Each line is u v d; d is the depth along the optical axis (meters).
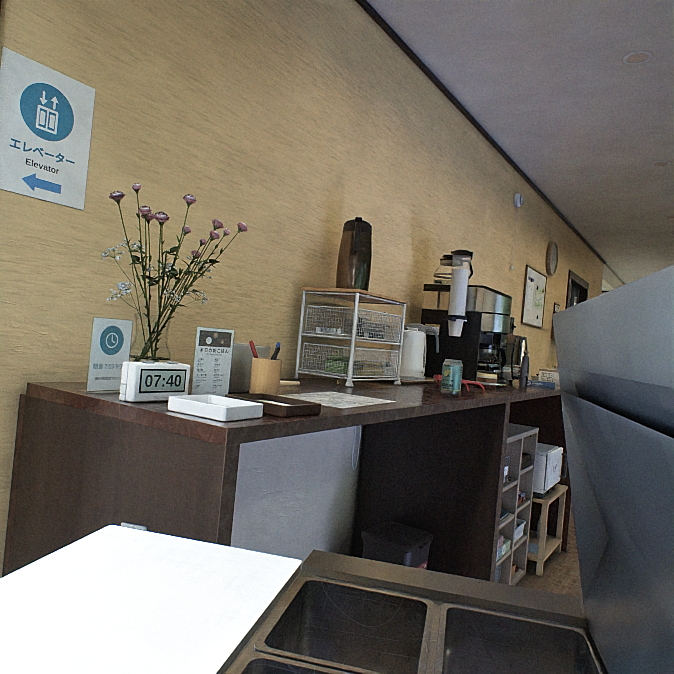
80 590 0.627
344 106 2.198
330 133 2.134
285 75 1.895
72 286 1.319
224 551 0.774
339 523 2.392
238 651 0.552
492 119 3.264
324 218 2.141
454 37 2.441
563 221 5.425
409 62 2.614
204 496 0.912
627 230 5.656
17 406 1.234
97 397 1.096
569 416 0.638
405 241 2.710
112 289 1.280
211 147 1.645
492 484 2.151
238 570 0.717
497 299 2.546
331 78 2.114
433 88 2.844
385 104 2.459
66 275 1.305
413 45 2.538
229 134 1.701
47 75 1.235
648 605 0.489
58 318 1.297
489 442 2.167
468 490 2.201
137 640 0.540
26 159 1.210
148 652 0.522
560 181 4.290
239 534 1.869
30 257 1.234
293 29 1.912
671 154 3.543
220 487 0.894
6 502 1.229
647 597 0.496
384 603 0.674
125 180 1.416
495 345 2.591
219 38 1.640
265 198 1.856
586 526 0.642
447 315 2.558
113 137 1.380
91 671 0.486
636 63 2.508
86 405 1.100
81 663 0.496
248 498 1.893
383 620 0.673
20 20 1.181
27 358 1.244
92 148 1.336
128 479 1.018
